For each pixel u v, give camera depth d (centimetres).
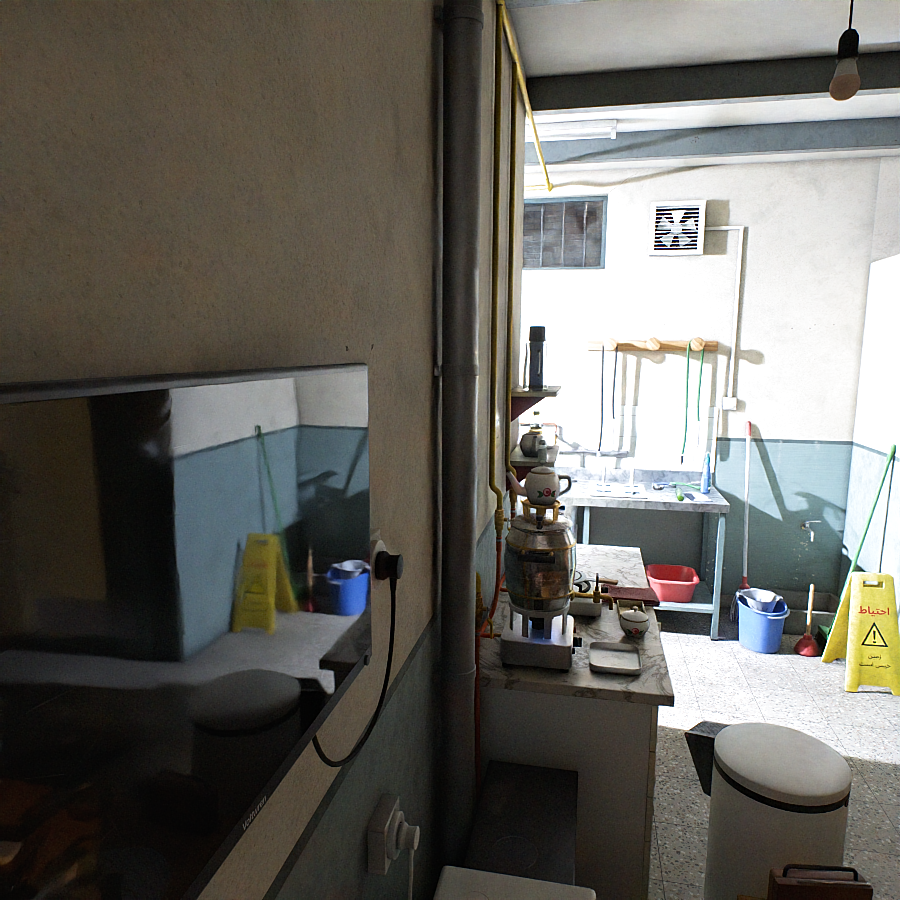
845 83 144.7
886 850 246.4
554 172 458.6
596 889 196.3
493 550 248.9
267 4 67.0
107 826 37.9
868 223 425.6
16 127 38.7
